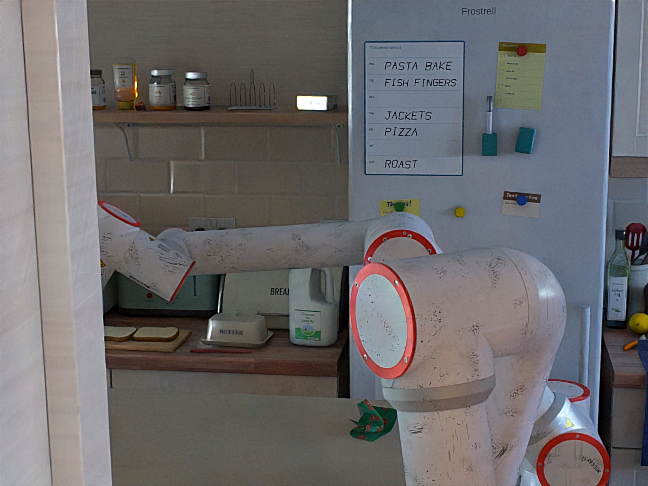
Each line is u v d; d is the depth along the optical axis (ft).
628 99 9.451
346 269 10.388
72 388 1.382
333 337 9.807
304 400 8.404
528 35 8.368
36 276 1.356
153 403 8.378
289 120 10.204
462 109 8.546
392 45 8.527
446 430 3.635
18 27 1.291
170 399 8.459
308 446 7.527
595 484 5.900
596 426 8.916
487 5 8.368
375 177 8.759
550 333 3.882
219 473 7.110
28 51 1.303
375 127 8.674
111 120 10.456
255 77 10.951
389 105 8.623
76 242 1.367
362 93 8.641
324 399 8.420
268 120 10.234
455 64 8.485
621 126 9.505
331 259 6.290
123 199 11.382
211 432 7.795
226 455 7.393
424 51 8.500
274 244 6.283
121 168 11.318
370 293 3.720
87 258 1.405
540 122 8.484
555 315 3.850
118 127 10.900
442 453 3.638
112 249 5.981
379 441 7.599
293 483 6.948
